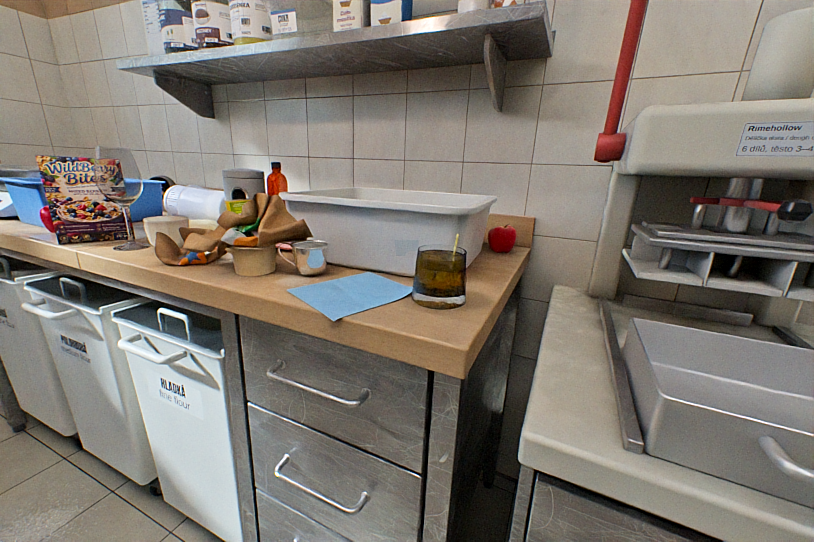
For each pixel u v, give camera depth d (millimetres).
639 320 591
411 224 652
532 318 1100
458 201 940
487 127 1022
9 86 1719
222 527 908
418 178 1152
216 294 615
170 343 775
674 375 565
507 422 1227
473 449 909
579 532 446
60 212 817
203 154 1560
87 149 1936
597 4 851
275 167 1128
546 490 452
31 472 1243
